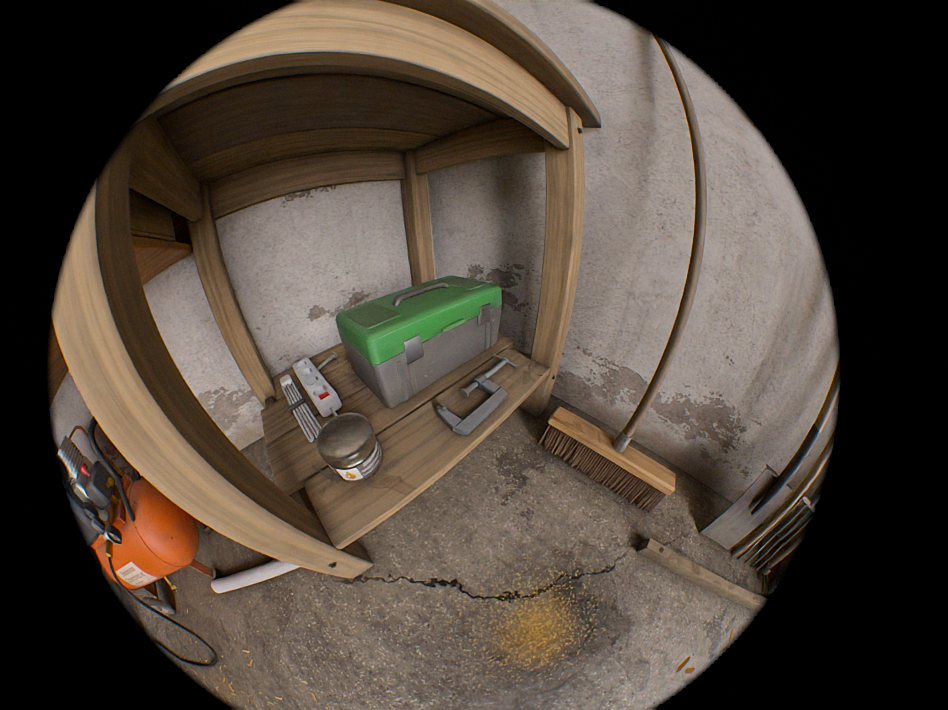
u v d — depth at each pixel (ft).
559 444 1.791
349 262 2.181
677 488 1.226
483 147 1.255
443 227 2.515
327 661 0.492
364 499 1.055
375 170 1.680
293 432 1.432
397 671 0.526
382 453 1.285
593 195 1.177
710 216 0.521
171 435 0.240
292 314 1.987
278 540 0.555
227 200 0.921
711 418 1.015
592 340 1.827
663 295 1.136
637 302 1.343
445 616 0.903
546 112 0.571
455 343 1.759
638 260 1.184
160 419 0.214
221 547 0.998
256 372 1.705
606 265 1.417
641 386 1.576
